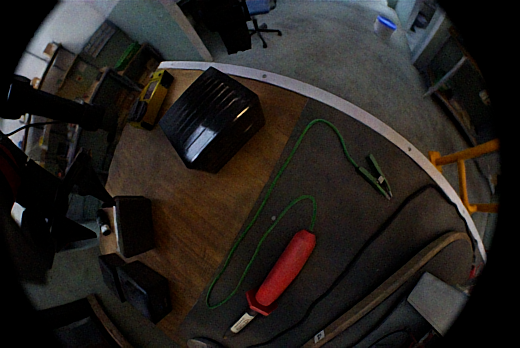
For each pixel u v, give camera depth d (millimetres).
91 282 198
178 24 780
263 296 143
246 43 224
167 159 253
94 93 789
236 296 185
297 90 198
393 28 596
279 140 202
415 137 754
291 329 147
